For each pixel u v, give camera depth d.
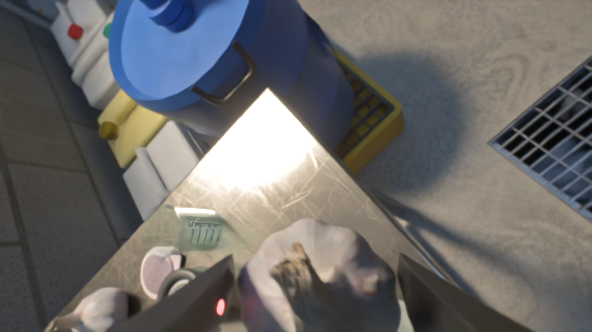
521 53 1.021
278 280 0.083
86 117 1.127
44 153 0.859
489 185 0.989
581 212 0.909
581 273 0.860
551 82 0.971
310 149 0.285
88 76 1.121
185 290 0.094
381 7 1.272
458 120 1.065
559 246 0.889
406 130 1.135
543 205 0.921
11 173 0.742
